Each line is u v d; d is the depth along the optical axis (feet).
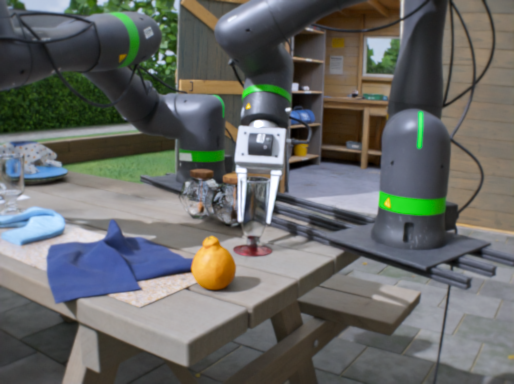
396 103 3.848
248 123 3.753
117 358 2.800
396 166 3.302
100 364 2.697
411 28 3.744
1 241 3.423
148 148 26.765
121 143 25.180
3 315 7.834
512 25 12.624
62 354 6.829
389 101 3.929
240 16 3.392
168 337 2.285
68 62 3.314
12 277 2.929
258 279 2.991
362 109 23.291
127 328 2.424
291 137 24.760
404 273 10.462
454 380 6.437
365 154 23.475
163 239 3.680
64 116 28.583
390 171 3.344
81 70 3.563
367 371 6.722
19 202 4.575
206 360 6.945
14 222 3.745
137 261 3.128
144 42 3.918
